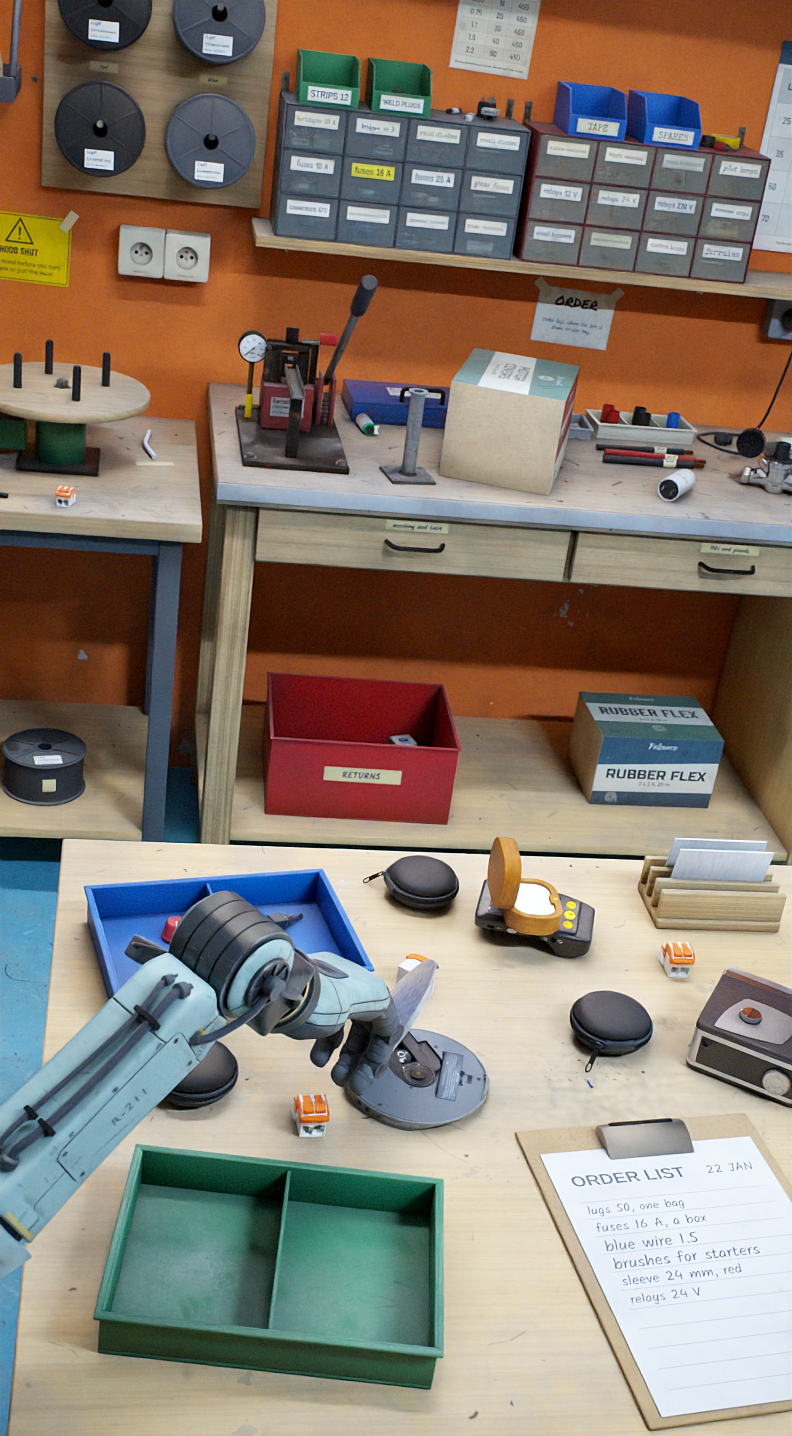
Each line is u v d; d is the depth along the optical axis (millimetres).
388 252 2961
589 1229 1311
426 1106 1411
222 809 3020
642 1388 1177
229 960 1095
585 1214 1326
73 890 1653
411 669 3572
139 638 3452
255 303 3147
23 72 2899
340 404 3170
